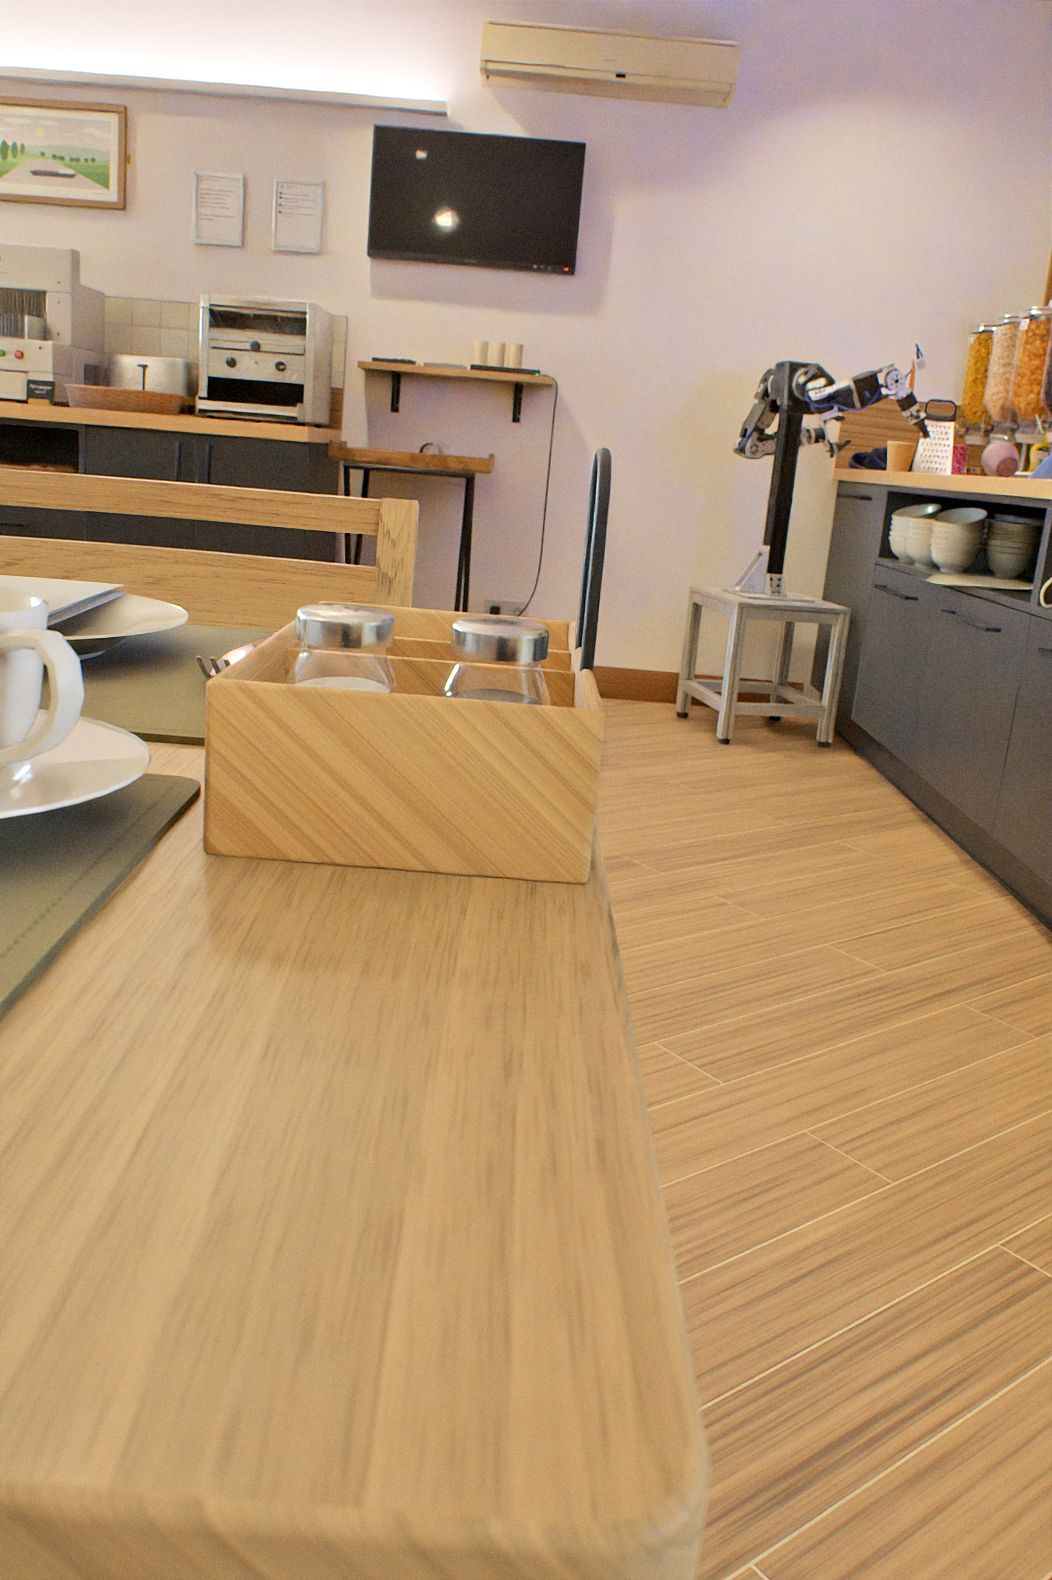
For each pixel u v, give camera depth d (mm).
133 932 325
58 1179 217
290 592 1034
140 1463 159
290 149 4330
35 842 375
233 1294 192
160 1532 152
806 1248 1480
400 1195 221
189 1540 153
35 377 3933
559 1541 154
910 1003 2212
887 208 4375
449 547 4670
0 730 368
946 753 3226
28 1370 172
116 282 4439
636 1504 159
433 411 4549
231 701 376
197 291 4447
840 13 4220
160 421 3884
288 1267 199
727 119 4304
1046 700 2644
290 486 3955
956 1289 1426
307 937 332
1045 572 2716
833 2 4211
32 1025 271
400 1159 233
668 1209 1536
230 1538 153
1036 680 2703
